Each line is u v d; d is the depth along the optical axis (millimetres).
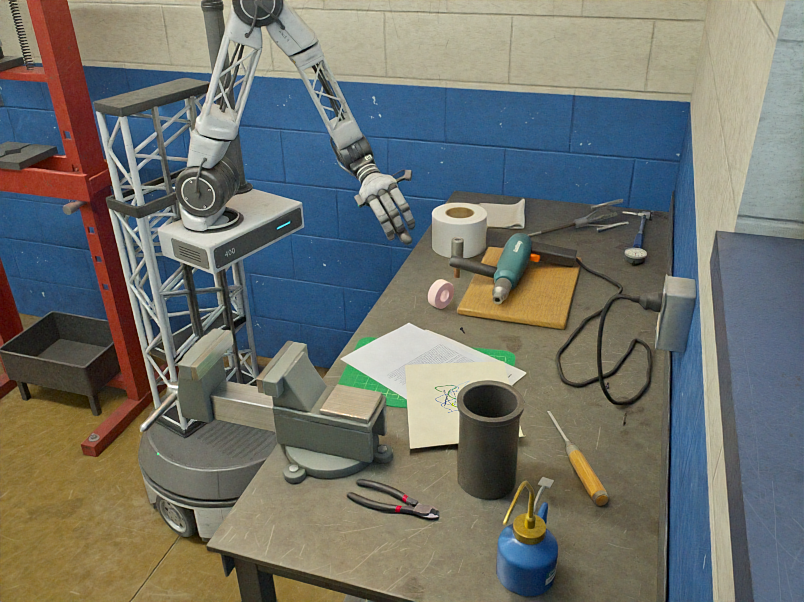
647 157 2266
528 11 2171
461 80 2332
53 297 3420
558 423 1432
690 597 823
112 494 2485
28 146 2555
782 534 492
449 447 1379
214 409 1404
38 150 2514
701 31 2054
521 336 1704
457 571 1133
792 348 681
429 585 1112
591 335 1701
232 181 1942
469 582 1115
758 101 854
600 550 1163
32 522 2383
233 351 2360
